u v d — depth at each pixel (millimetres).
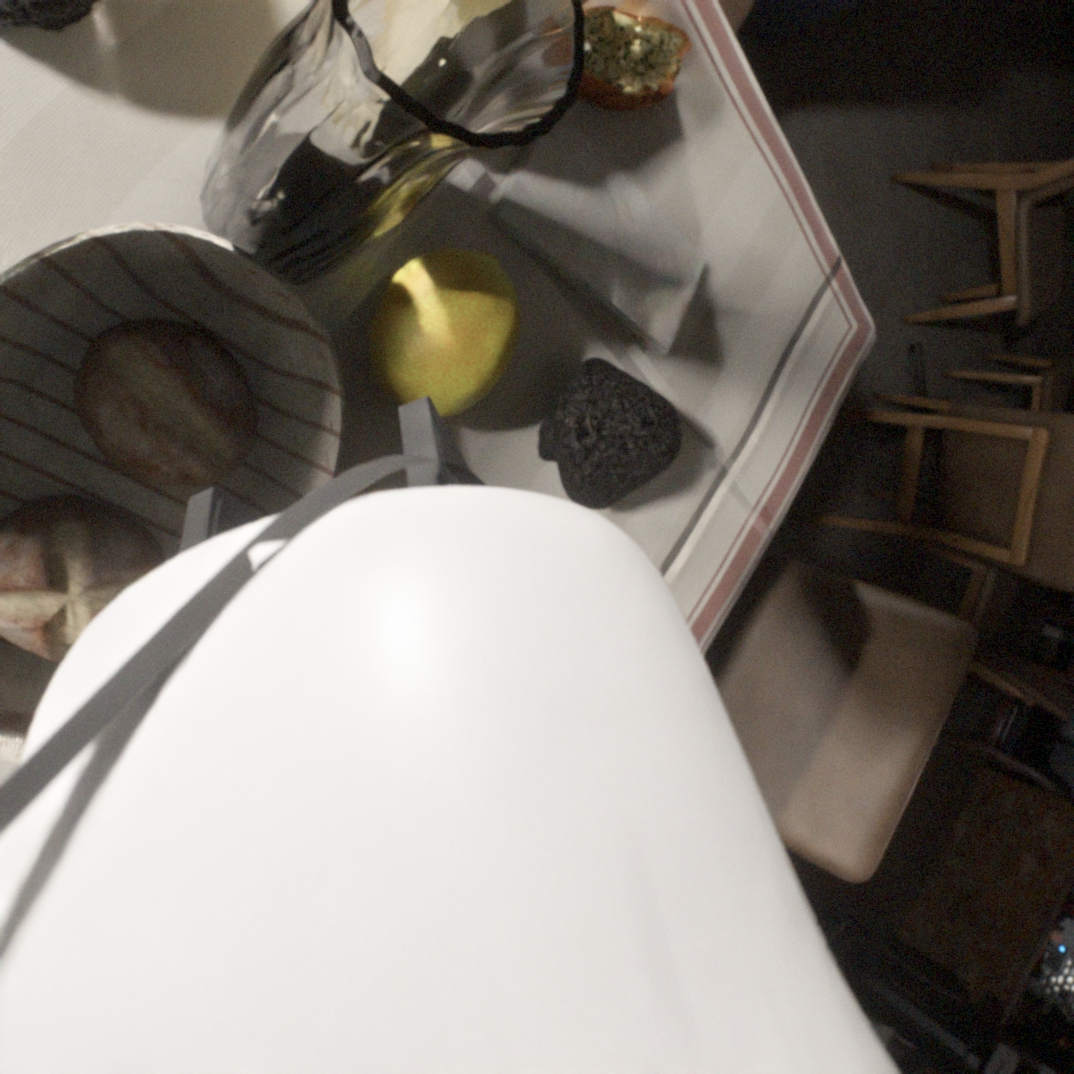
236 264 219
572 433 344
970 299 2483
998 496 1432
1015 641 4409
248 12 248
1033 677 2119
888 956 3296
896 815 809
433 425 73
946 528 1611
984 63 2161
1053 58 2589
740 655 990
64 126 222
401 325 277
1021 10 2275
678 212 427
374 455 341
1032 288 1712
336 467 261
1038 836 4331
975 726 4245
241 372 255
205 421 239
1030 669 2181
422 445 71
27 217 222
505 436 388
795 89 1528
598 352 415
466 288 278
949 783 4203
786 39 1466
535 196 345
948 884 4577
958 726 3912
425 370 283
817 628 933
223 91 252
